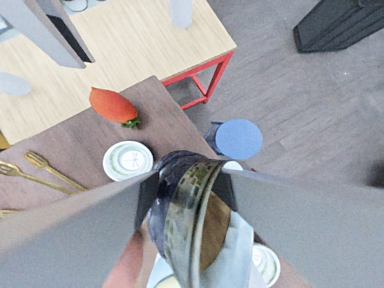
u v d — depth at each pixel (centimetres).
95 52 34.4
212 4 99.7
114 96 12.9
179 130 18.7
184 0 28.4
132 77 34.3
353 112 97.8
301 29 94.2
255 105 95.7
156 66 34.7
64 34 7.3
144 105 18.8
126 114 14.4
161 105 18.9
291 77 98.0
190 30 35.6
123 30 35.0
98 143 18.2
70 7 77.2
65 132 18.2
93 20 34.9
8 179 17.5
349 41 90.7
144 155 17.4
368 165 95.6
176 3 29.0
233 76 96.6
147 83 19.0
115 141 18.3
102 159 18.1
